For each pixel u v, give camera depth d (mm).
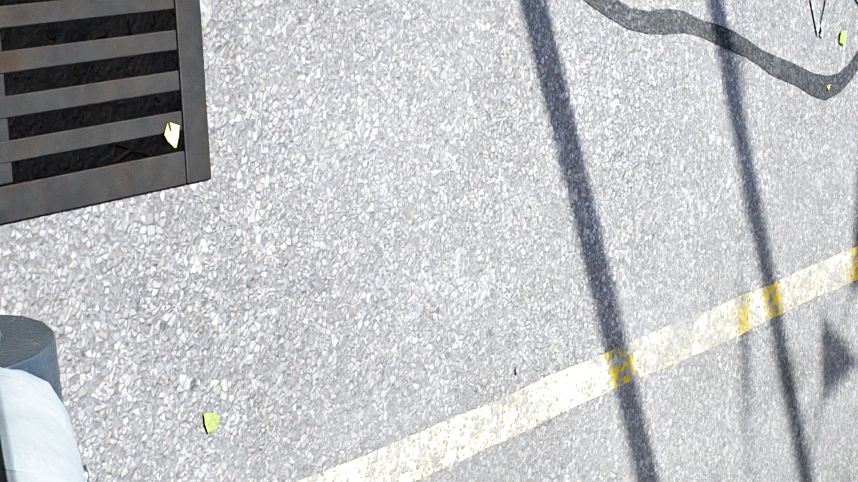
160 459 1566
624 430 2178
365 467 1789
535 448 2029
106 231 1492
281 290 1669
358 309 1759
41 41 1417
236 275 1619
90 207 1476
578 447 2100
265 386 1664
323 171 1699
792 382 2525
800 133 2472
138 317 1530
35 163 1424
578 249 2059
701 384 2318
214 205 1589
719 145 2296
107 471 1518
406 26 1776
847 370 2666
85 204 1467
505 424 1974
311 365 1712
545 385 2030
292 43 1648
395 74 1770
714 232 2307
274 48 1630
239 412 1640
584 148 2049
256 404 1656
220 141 1587
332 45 1692
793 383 2528
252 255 1633
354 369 1763
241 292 1627
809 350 2558
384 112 1762
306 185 1682
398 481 1833
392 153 1778
